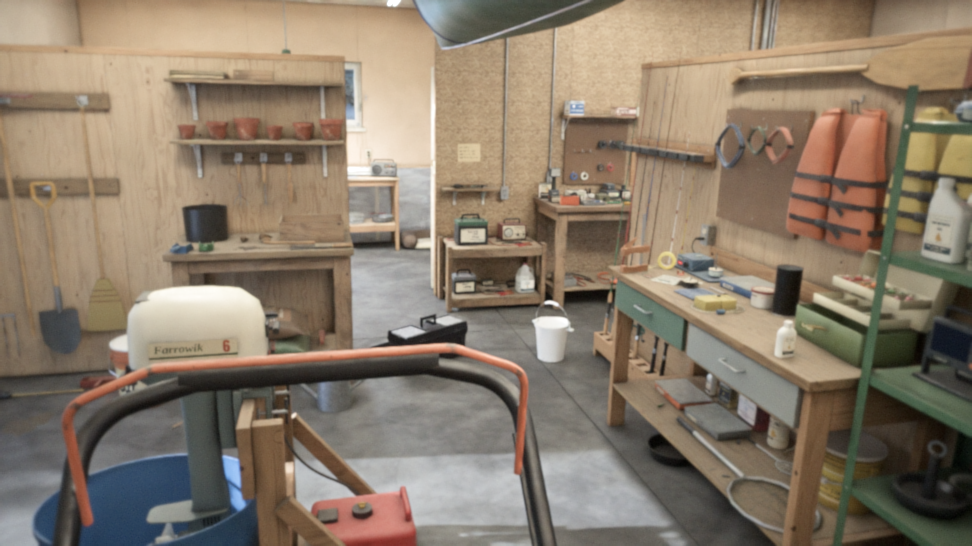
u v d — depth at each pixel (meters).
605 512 2.926
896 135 2.483
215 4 7.378
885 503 2.050
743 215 3.360
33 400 3.890
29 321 4.078
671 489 3.111
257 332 2.093
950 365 1.937
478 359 0.595
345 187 4.414
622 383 3.644
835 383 2.121
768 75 3.113
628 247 3.387
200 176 4.172
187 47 7.413
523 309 5.787
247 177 4.253
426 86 8.131
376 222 7.965
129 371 2.099
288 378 0.683
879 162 2.530
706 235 3.638
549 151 6.044
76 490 0.561
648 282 3.236
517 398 0.720
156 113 4.041
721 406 3.387
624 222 6.391
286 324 4.073
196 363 0.535
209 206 4.198
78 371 4.298
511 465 3.291
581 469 3.267
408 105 8.133
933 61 2.292
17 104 3.841
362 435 3.557
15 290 4.088
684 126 3.912
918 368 2.113
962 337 1.896
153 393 0.651
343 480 2.660
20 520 2.793
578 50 5.887
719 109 3.566
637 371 4.100
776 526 2.423
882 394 2.219
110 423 0.636
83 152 3.997
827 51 2.796
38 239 4.051
